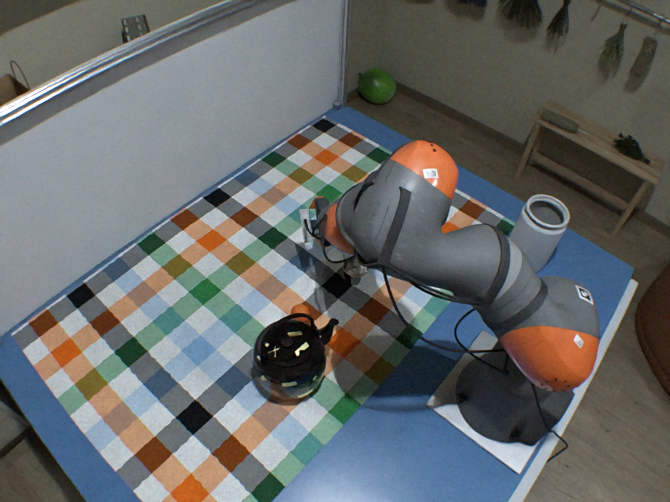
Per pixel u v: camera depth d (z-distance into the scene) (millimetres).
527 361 835
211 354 1258
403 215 709
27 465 1701
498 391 1042
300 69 1674
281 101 1693
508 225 1583
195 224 1540
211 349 1267
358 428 1153
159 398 1175
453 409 1179
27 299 1274
